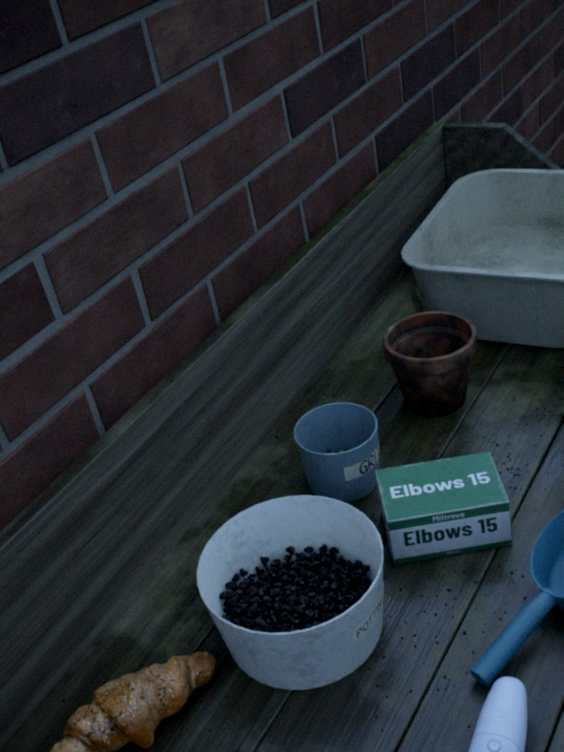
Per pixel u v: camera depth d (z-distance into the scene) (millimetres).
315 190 1238
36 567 807
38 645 825
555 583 839
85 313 898
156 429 922
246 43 1053
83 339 901
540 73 1977
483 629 816
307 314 1148
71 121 840
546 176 1317
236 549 879
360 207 1223
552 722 729
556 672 766
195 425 979
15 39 770
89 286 895
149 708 766
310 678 786
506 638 770
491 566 876
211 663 811
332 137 1253
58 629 845
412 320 1103
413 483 904
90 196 876
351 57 1261
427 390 1053
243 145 1077
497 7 1699
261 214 1134
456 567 883
